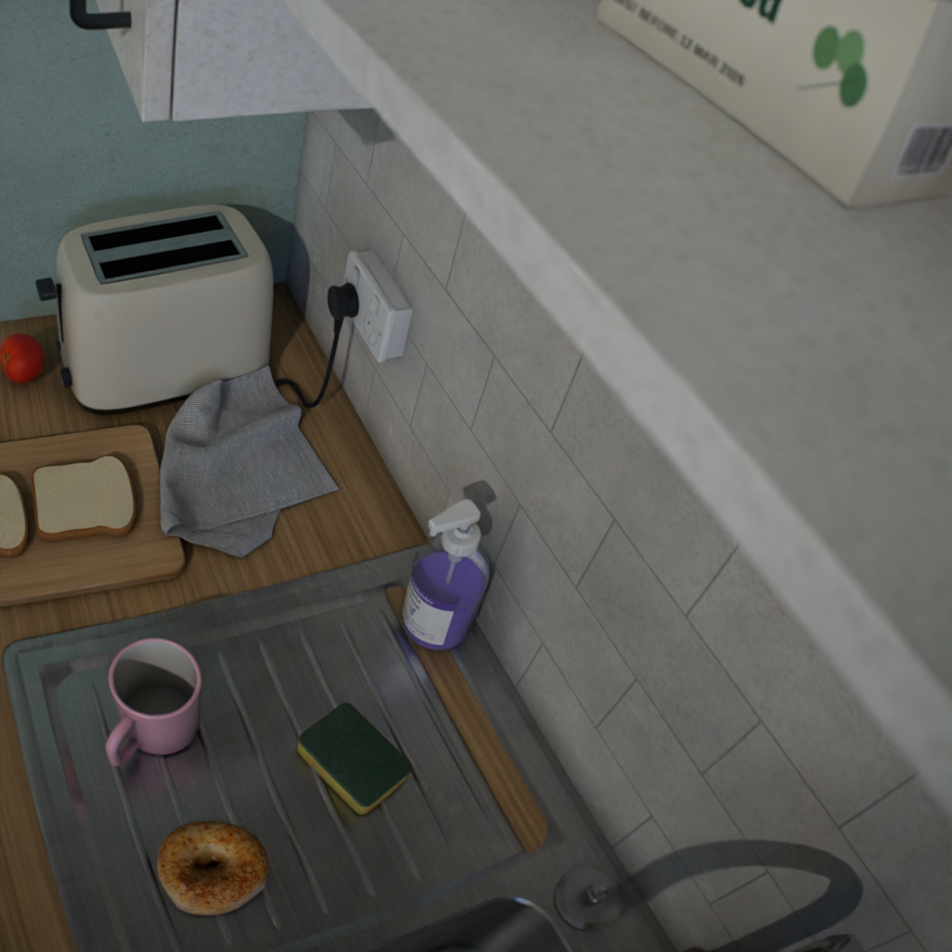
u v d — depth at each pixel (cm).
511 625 82.4
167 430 104.5
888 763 41.7
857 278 20.0
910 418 15.8
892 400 16.2
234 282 101.6
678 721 60.0
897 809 40.6
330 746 72.3
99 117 103.2
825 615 12.7
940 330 18.7
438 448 92.6
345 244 109.0
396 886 64.6
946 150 23.8
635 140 24.0
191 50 50.1
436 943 68.8
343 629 86.5
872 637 11.8
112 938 55.5
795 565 13.3
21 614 80.0
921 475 14.4
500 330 78.4
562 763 75.9
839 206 23.2
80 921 56.0
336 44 28.2
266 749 74.1
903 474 14.4
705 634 57.0
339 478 103.2
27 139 100.6
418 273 91.8
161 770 70.2
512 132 23.0
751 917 51.8
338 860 66.0
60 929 55.2
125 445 99.3
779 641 50.4
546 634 76.7
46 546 85.7
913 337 18.3
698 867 57.8
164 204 114.9
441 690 82.0
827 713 46.4
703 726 57.4
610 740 68.5
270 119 114.1
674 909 60.6
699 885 57.6
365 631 86.9
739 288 18.6
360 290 98.8
